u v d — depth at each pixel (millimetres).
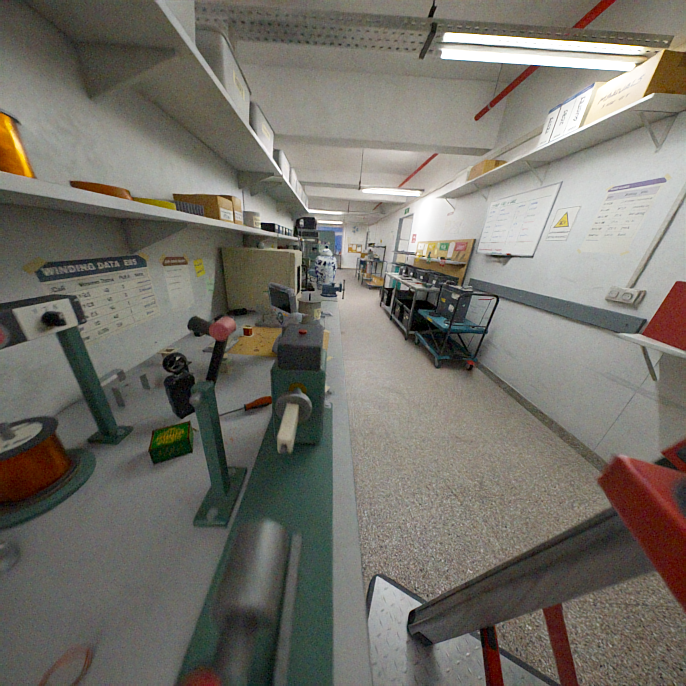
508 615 491
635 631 843
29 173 338
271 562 173
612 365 1455
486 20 1832
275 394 411
